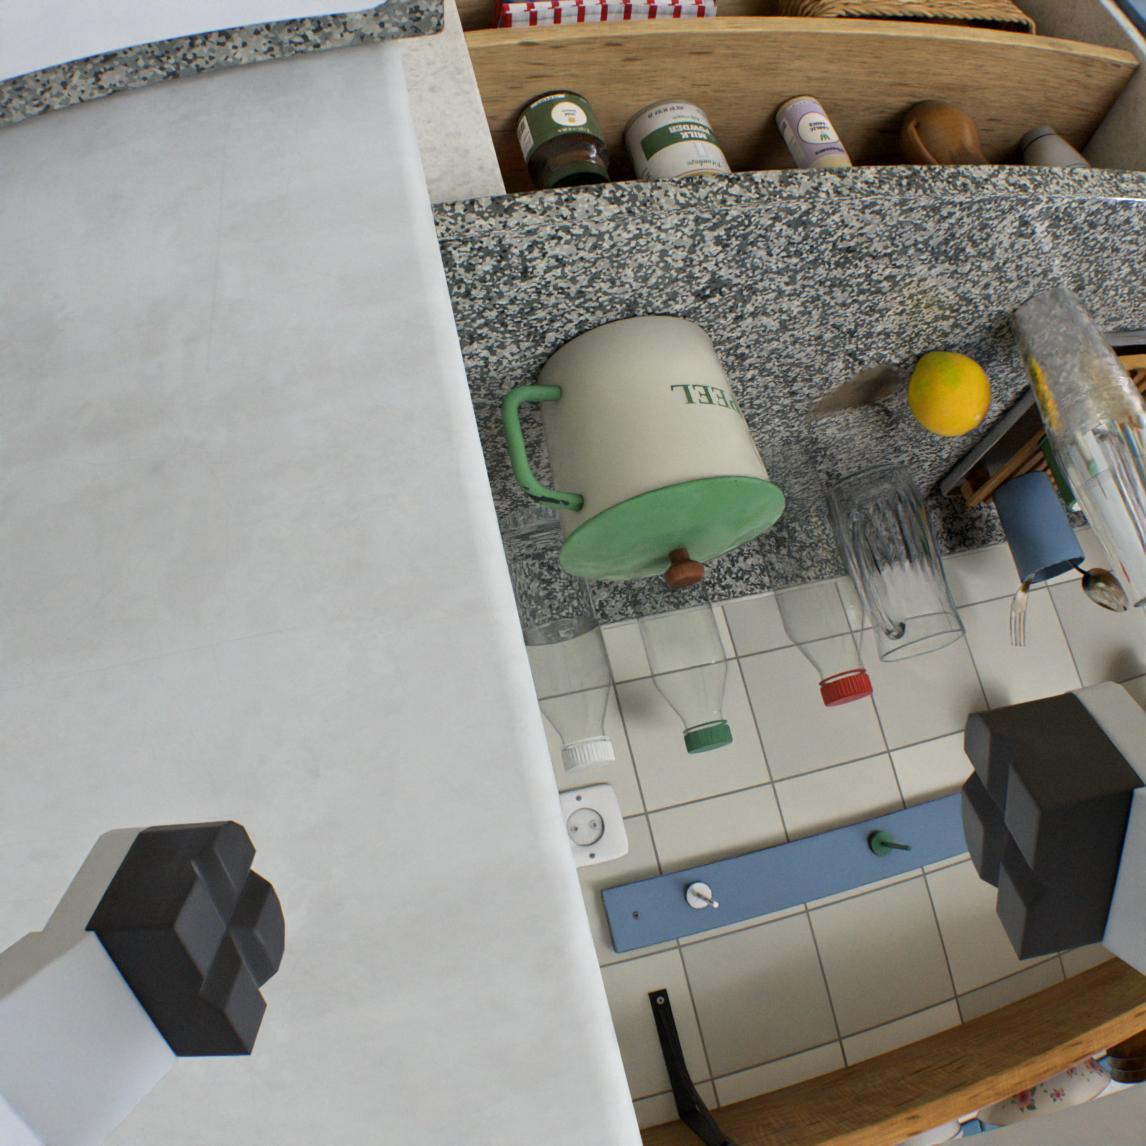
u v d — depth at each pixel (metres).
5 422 0.318
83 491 0.312
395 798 0.287
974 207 0.600
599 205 0.546
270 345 0.338
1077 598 1.159
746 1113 0.856
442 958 0.271
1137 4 0.797
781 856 0.994
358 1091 0.255
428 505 0.322
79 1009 0.070
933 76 0.802
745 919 0.968
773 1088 0.922
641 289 0.621
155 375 0.330
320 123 0.380
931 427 0.793
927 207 0.592
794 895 0.980
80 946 0.071
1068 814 0.066
